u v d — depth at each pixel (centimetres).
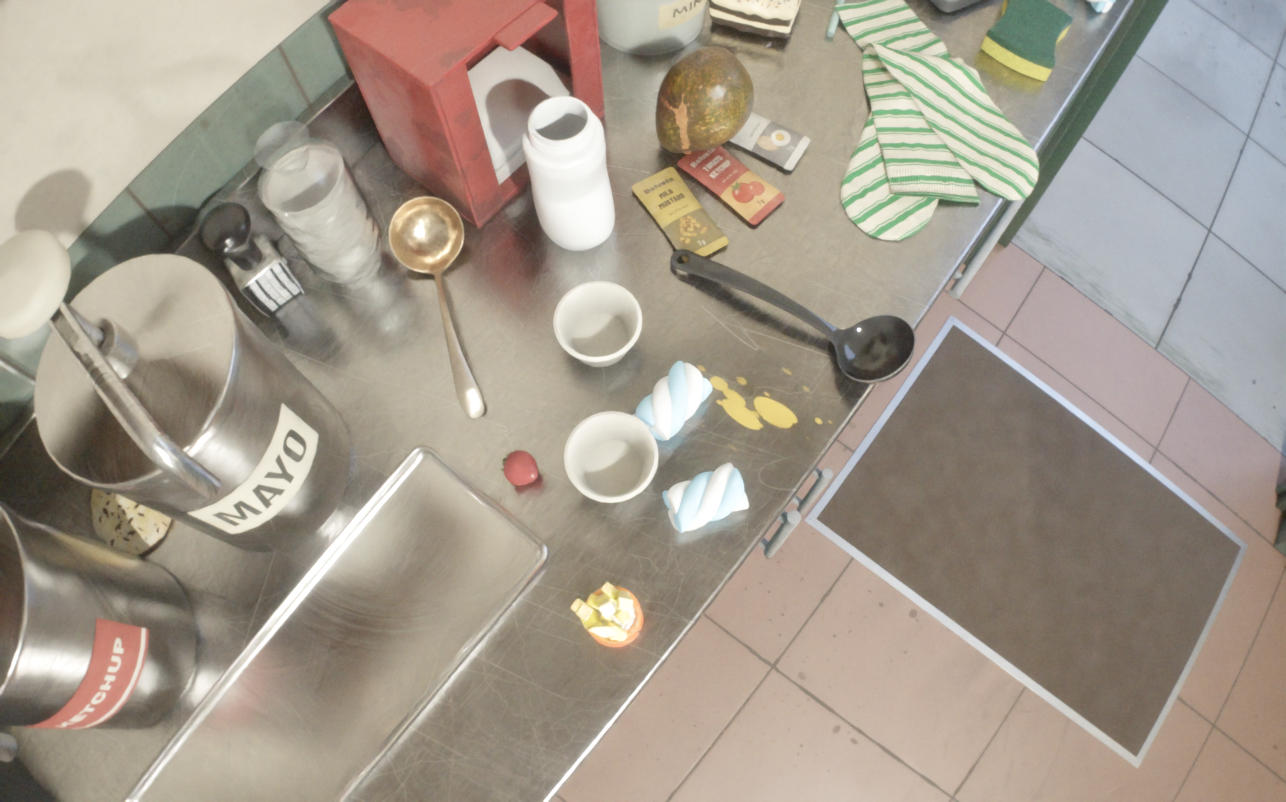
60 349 40.3
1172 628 141.1
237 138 56.7
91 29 40.3
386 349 62.2
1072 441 153.9
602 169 58.7
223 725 52.0
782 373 61.7
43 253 30.6
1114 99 184.7
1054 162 139.8
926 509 149.4
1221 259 169.5
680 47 72.4
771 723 137.1
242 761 51.2
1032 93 71.6
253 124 57.2
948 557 146.4
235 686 53.0
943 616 143.0
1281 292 167.0
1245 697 136.2
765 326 63.0
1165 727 135.0
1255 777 130.6
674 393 57.6
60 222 46.8
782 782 133.6
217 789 50.4
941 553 146.7
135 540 55.8
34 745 50.9
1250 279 167.9
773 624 142.9
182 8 45.2
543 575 56.6
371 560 56.4
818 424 60.4
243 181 58.3
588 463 58.9
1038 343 161.4
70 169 45.1
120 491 38.6
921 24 73.8
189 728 51.6
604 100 70.3
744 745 135.8
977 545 147.1
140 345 39.5
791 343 62.5
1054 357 160.4
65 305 33.4
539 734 52.9
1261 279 168.0
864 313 63.4
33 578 36.7
